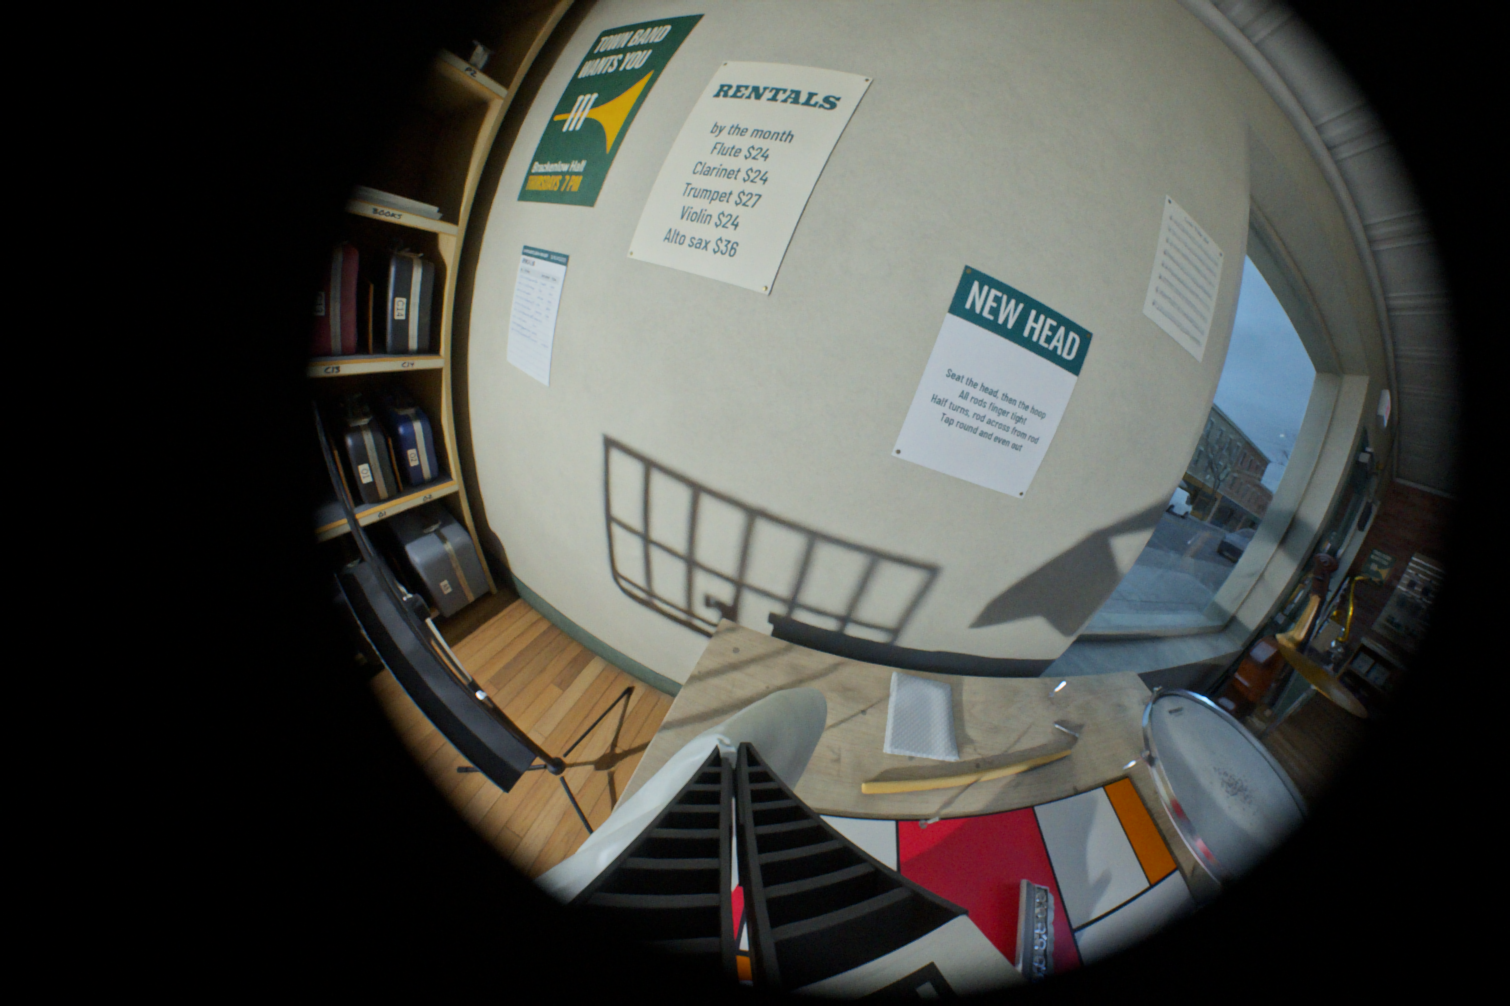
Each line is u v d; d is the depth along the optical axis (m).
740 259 0.330
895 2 0.224
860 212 0.324
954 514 0.415
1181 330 0.356
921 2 0.224
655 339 0.350
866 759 0.237
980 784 0.219
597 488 0.401
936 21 0.237
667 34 0.210
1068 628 0.492
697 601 0.455
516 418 0.367
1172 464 0.412
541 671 0.367
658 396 0.368
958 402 0.377
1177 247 0.324
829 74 0.265
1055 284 0.346
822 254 0.335
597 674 0.474
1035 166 0.306
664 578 0.444
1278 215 0.359
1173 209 0.309
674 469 0.394
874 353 0.364
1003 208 0.323
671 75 0.243
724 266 0.331
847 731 0.271
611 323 0.341
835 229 0.328
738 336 0.355
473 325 0.312
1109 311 0.353
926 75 0.270
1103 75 0.251
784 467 0.395
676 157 0.286
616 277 0.325
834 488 0.402
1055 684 0.418
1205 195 0.297
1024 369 0.369
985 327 0.357
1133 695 0.385
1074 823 0.150
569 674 0.418
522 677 0.314
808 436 0.386
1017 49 0.249
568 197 0.280
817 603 0.451
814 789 0.184
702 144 0.284
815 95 0.275
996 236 0.332
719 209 0.312
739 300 0.344
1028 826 0.156
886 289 0.347
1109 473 0.409
